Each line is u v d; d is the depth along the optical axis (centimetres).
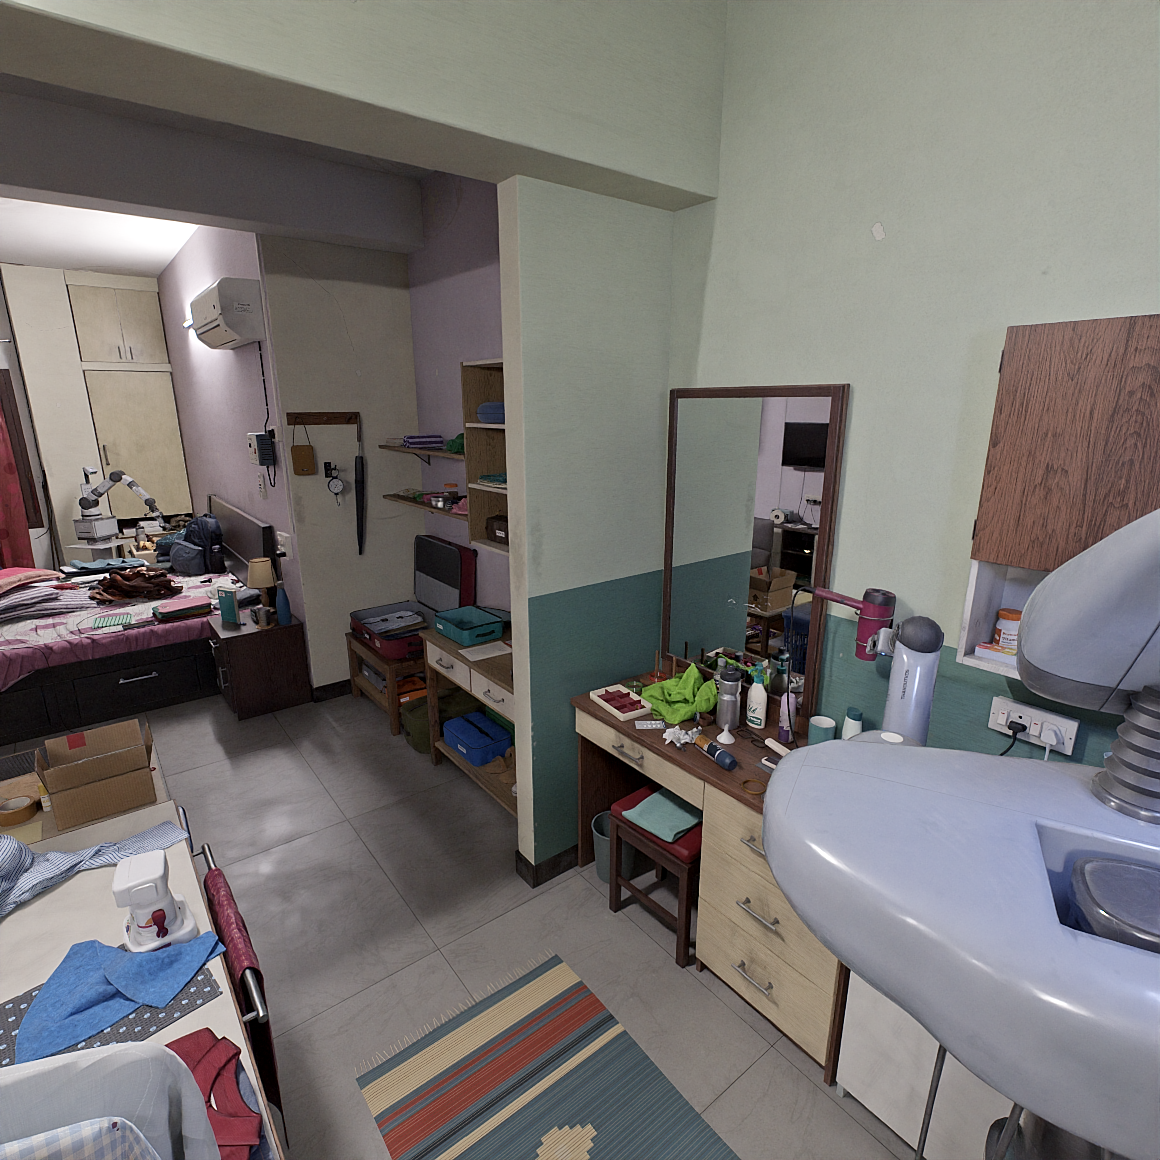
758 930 183.7
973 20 145.9
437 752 329.8
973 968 46.8
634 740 211.8
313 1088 175.3
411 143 162.0
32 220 427.8
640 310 221.1
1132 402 119.7
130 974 118.5
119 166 277.5
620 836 225.6
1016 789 63.3
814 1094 173.2
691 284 220.2
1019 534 137.7
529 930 227.6
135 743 231.9
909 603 179.2
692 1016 195.4
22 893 138.6
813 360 189.8
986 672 166.4
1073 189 137.0
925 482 170.5
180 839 160.4
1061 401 128.1
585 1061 181.8
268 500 413.6
